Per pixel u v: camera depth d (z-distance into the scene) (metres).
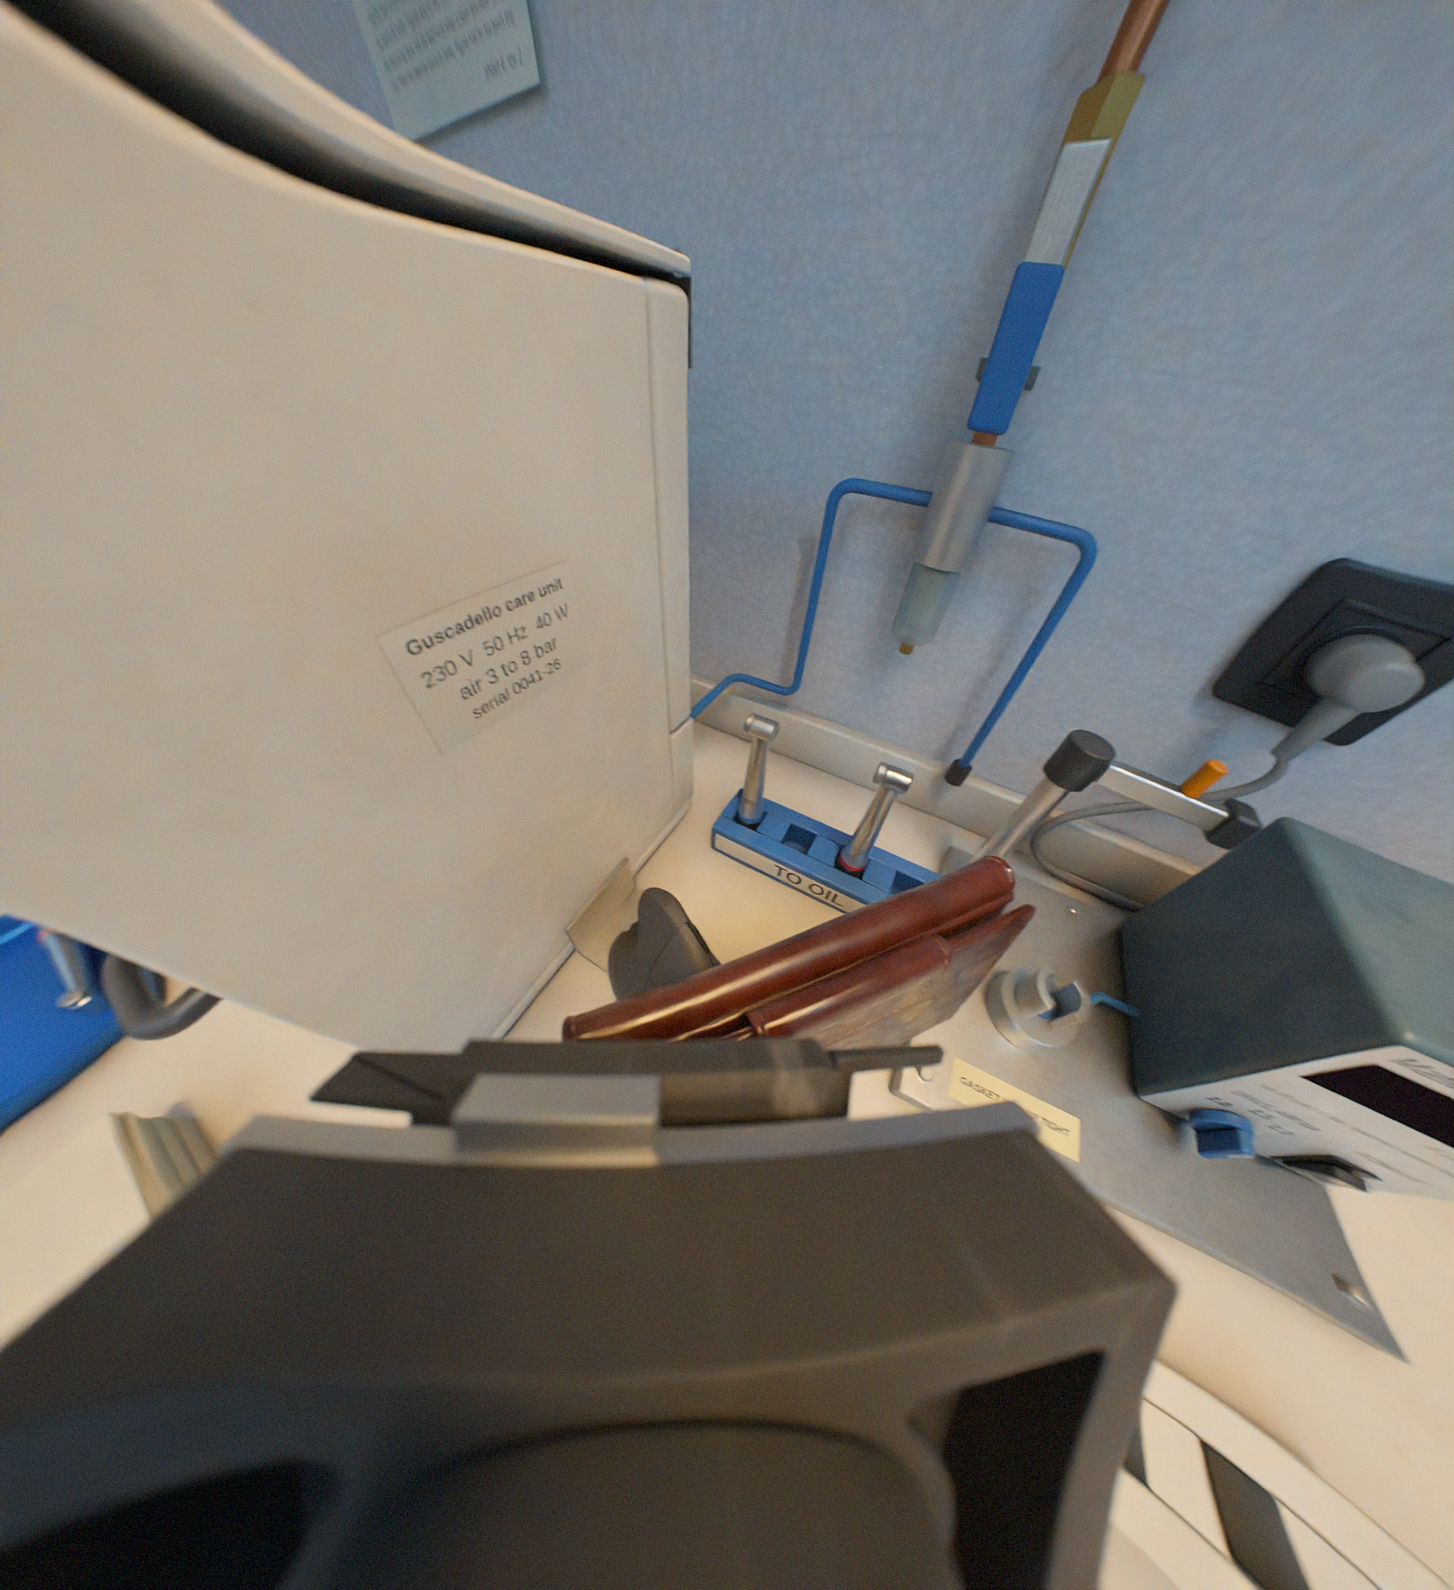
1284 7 0.099
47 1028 0.191
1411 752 0.176
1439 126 0.099
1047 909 0.289
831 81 0.135
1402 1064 0.113
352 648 0.090
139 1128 0.149
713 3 0.135
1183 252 0.125
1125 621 0.218
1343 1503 0.108
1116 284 0.139
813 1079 0.051
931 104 0.129
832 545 0.274
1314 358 0.125
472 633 0.116
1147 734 0.248
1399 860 0.205
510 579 0.120
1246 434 0.147
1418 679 0.140
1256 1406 0.133
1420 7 0.095
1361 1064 0.121
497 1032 0.211
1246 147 0.109
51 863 0.055
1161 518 0.182
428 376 0.078
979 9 0.114
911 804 0.366
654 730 0.236
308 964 0.107
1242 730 0.217
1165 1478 0.108
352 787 0.102
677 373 0.139
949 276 0.162
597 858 0.235
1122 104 0.102
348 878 0.110
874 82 0.131
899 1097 0.214
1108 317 0.146
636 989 0.231
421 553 0.095
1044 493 0.201
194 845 0.075
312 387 0.063
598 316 0.104
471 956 0.170
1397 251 0.108
